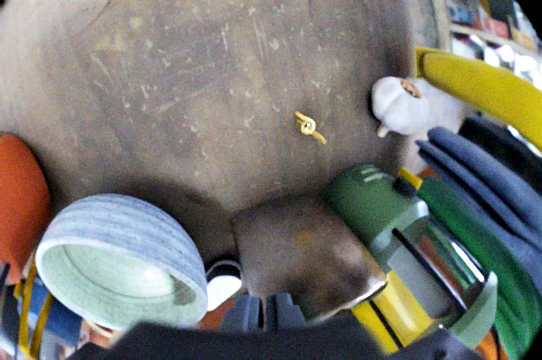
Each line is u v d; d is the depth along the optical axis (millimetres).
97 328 135
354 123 177
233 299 281
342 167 203
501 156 209
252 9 101
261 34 114
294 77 138
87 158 118
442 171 256
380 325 920
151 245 86
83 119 102
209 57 114
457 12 508
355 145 192
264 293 116
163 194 158
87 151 116
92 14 63
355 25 122
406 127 136
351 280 111
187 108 129
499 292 106
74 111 96
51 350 77
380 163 220
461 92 152
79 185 125
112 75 97
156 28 91
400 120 132
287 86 141
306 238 146
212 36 106
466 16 449
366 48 136
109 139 119
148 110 120
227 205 184
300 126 153
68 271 99
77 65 80
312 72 139
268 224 165
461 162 219
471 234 213
